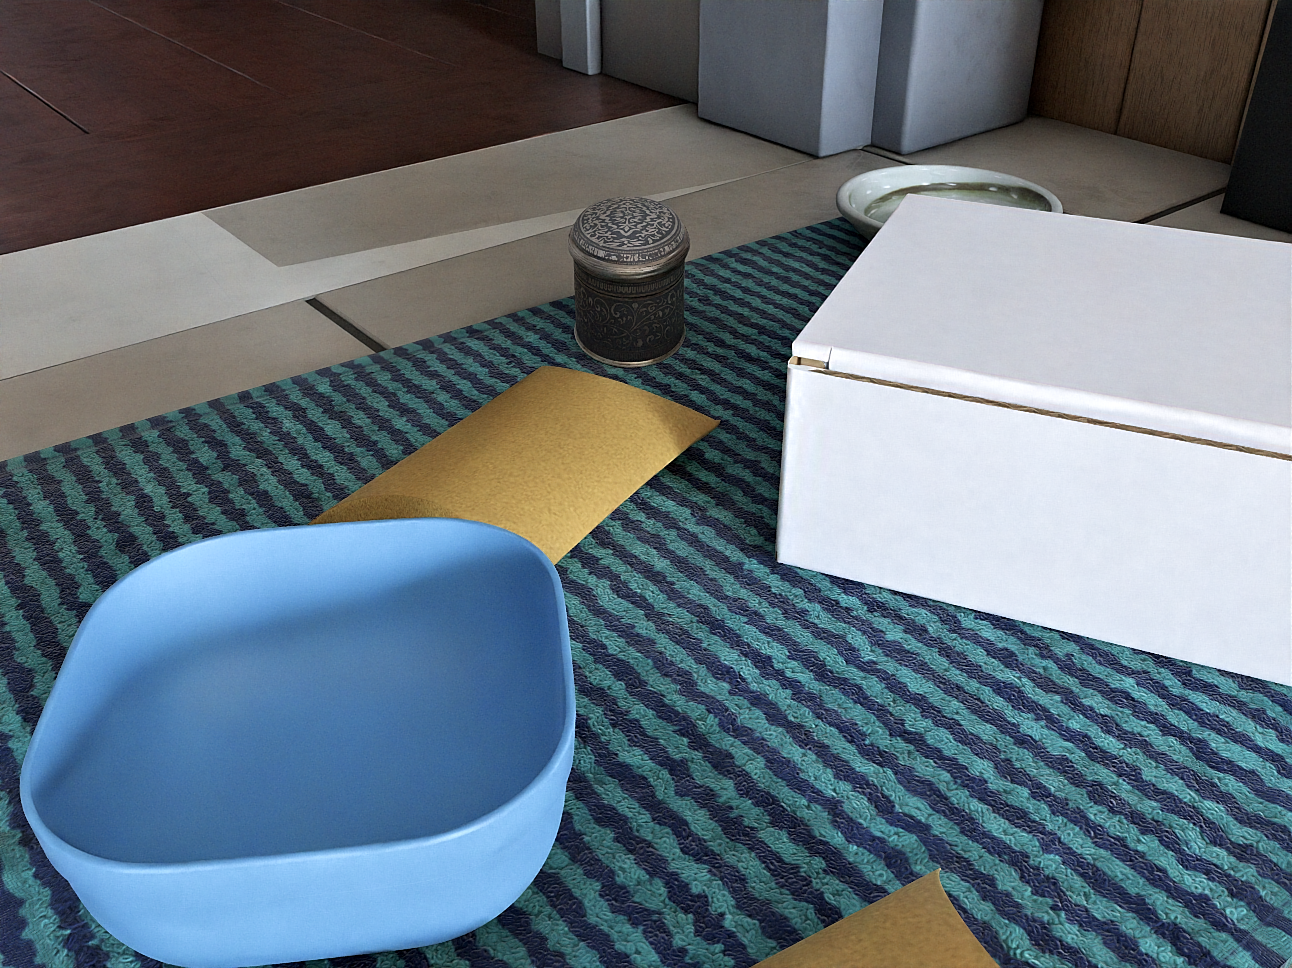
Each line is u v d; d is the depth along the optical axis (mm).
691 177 648
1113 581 305
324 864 201
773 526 362
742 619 325
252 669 288
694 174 652
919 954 210
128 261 550
